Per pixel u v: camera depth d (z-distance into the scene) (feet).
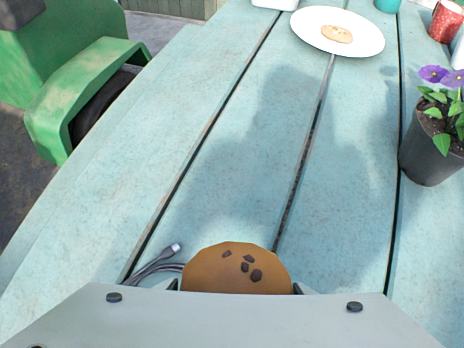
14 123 3.404
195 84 1.677
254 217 1.226
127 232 1.181
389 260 1.158
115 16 3.485
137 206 1.248
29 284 1.036
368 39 1.948
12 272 1.980
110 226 1.194
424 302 1.007
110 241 1.157
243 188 1.301
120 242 1.157
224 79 1.702
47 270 1.075
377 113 1.572
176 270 1.083
